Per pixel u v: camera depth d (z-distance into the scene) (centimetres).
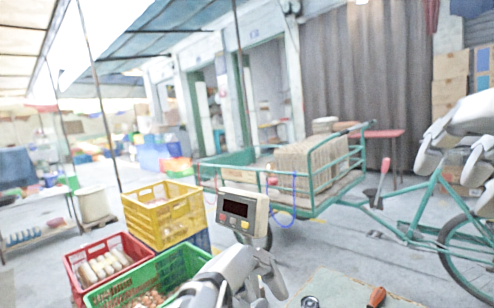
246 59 605.4
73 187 498.5
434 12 279.1
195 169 240.0
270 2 438.2
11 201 261.6
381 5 319.1
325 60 392.3
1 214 440.8
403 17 304.7
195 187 184.2
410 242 153.1
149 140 624.8
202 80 737.0
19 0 292.3
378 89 349.1
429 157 30.8
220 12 434.2
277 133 726.9
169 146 581.5
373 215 168.2
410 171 362.9
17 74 624.0
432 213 240.9
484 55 242.9
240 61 301.2
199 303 23.8
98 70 700.1
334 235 225.4
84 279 158.0
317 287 62.5
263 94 683.1
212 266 29.5
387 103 339.7
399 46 314.3
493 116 22.1
